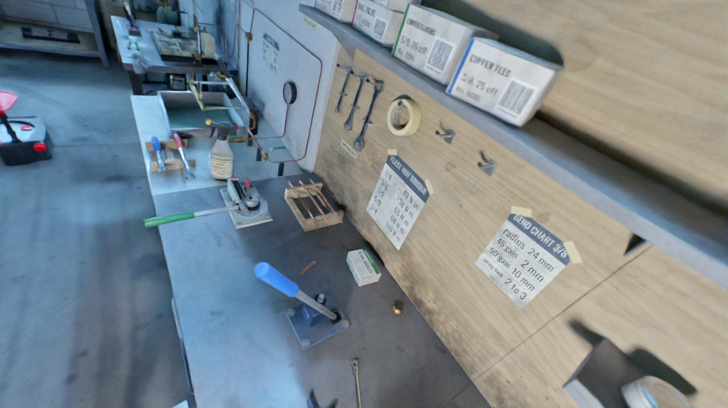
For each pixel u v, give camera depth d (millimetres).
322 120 1331
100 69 3508
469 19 695
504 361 775
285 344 820
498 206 717
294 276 995
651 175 492
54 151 2351
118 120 2860
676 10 446
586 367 515
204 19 2810
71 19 3679
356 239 1202
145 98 1686
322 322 885
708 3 425
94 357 1428
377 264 1130
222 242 1021
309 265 1033
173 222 1030
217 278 916
